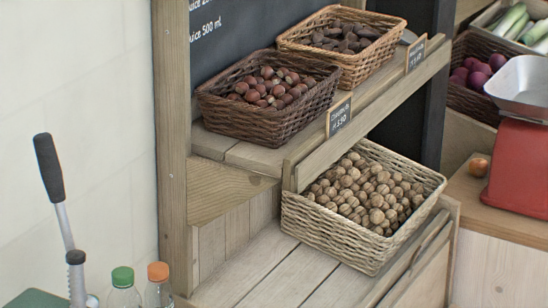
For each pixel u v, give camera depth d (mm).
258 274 2578
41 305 1741
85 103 2004
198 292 2486
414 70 2530
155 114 2202
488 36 3586
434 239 2811
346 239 2633
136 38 2094
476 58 3600
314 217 2643
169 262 2342
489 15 3755
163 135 2213
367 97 2372
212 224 2495
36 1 1825
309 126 2293
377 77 2520
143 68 2138
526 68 3006
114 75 2061
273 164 2145
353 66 2411
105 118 2069
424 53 2587
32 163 1915
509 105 2787
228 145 2211
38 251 1990
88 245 2121
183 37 2095
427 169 2851
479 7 3093
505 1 3074
